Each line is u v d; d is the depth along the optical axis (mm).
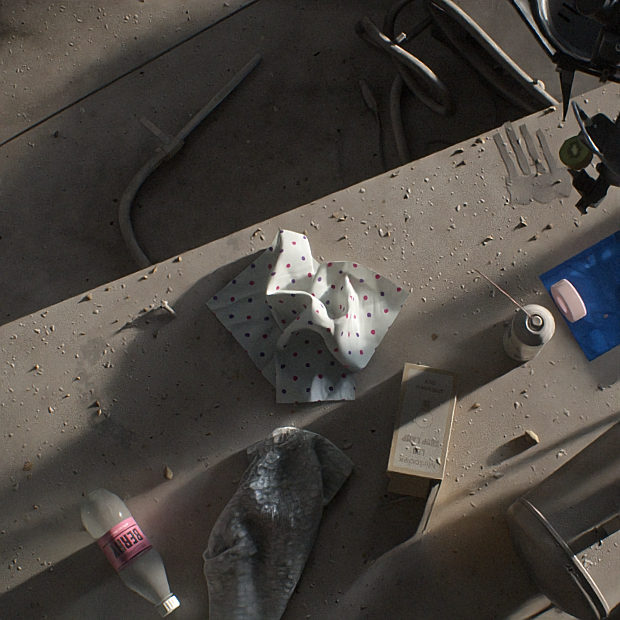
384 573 2201
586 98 2338
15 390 2259
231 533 2178
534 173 2315
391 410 2247
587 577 1978
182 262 2294
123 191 3227
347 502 2221
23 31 3299
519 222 2300
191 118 3257
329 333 2196
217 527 2190
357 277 2282
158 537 2214
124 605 2196
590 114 2332
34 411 2252
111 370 2263
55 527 2219
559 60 2122
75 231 3211
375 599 2194
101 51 3288
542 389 2251
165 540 2213
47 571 2206
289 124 3252
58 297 3183
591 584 1981
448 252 2293
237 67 3278
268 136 3247
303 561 2185
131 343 2271
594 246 2291
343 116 3254
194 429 2244
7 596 2200
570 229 2298
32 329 2276
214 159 3238
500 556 2204
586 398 2247
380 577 2200
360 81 3244
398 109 3229
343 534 2212
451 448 2235
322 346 2259
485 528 2212
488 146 2324
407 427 2152
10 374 2263
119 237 3207
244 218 3212
